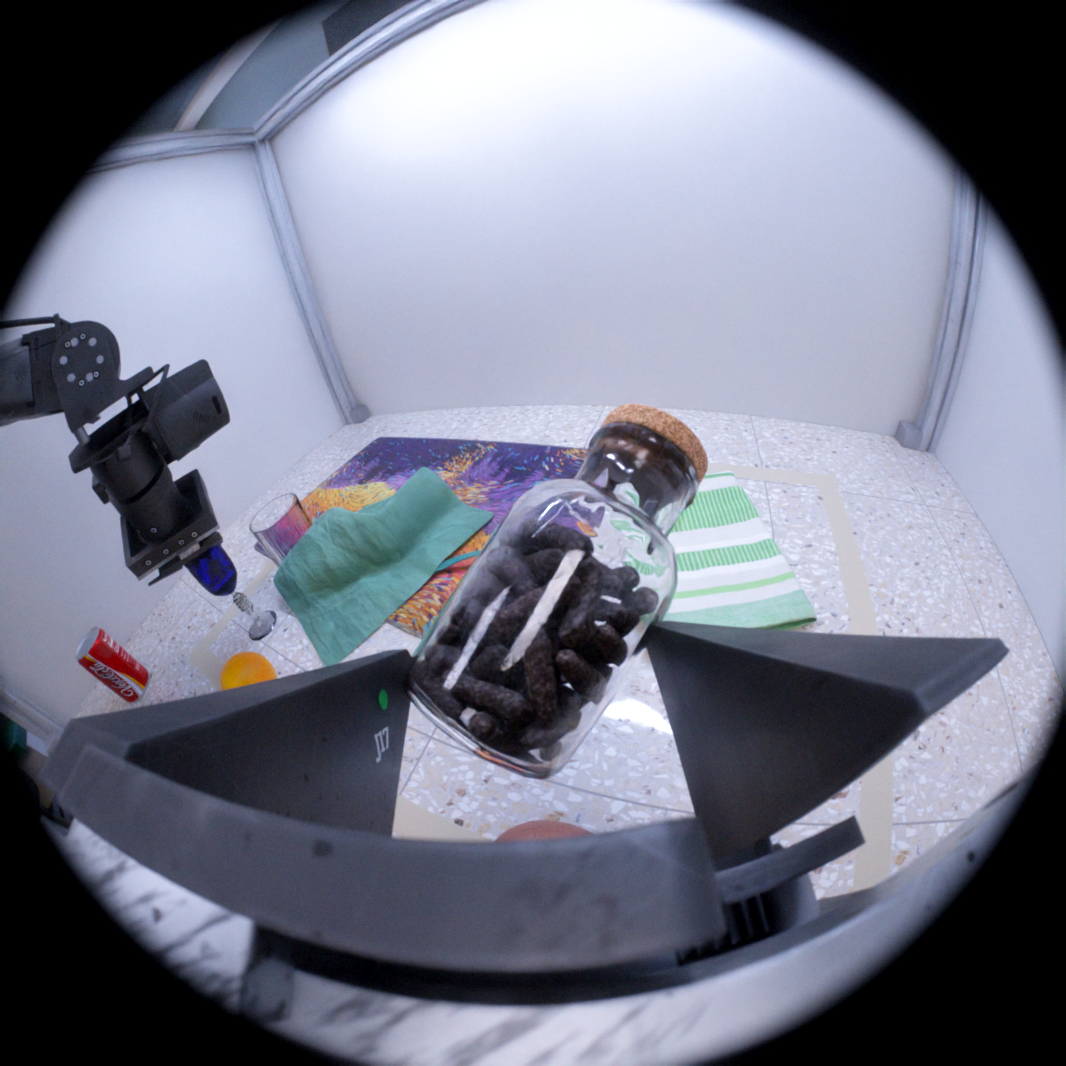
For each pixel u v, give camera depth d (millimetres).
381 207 542
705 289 483
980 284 211
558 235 507
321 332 788
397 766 87
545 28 238
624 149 368
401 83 341
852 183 257
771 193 331
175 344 481
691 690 76
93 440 154
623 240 478
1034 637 157
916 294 307
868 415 476
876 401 453
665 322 549
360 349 809
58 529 322
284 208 562
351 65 304
